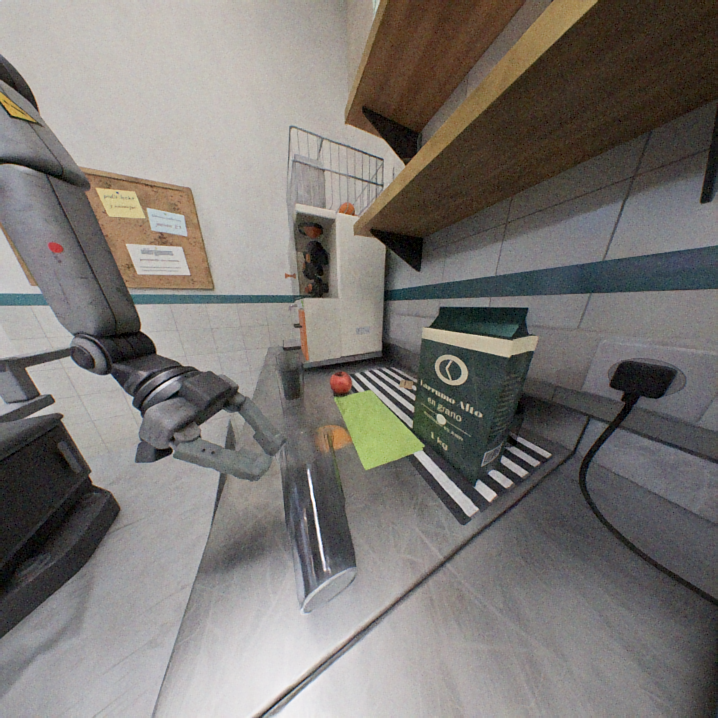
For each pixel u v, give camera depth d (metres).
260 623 0.148
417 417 0.342
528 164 0.271
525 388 0.371
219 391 0.192
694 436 0.219
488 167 0.276
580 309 0.290
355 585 0.167
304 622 0.148
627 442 0.256
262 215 0.926
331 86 0.903
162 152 0.737
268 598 0.160
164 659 0.190
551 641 0.138
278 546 0.194
